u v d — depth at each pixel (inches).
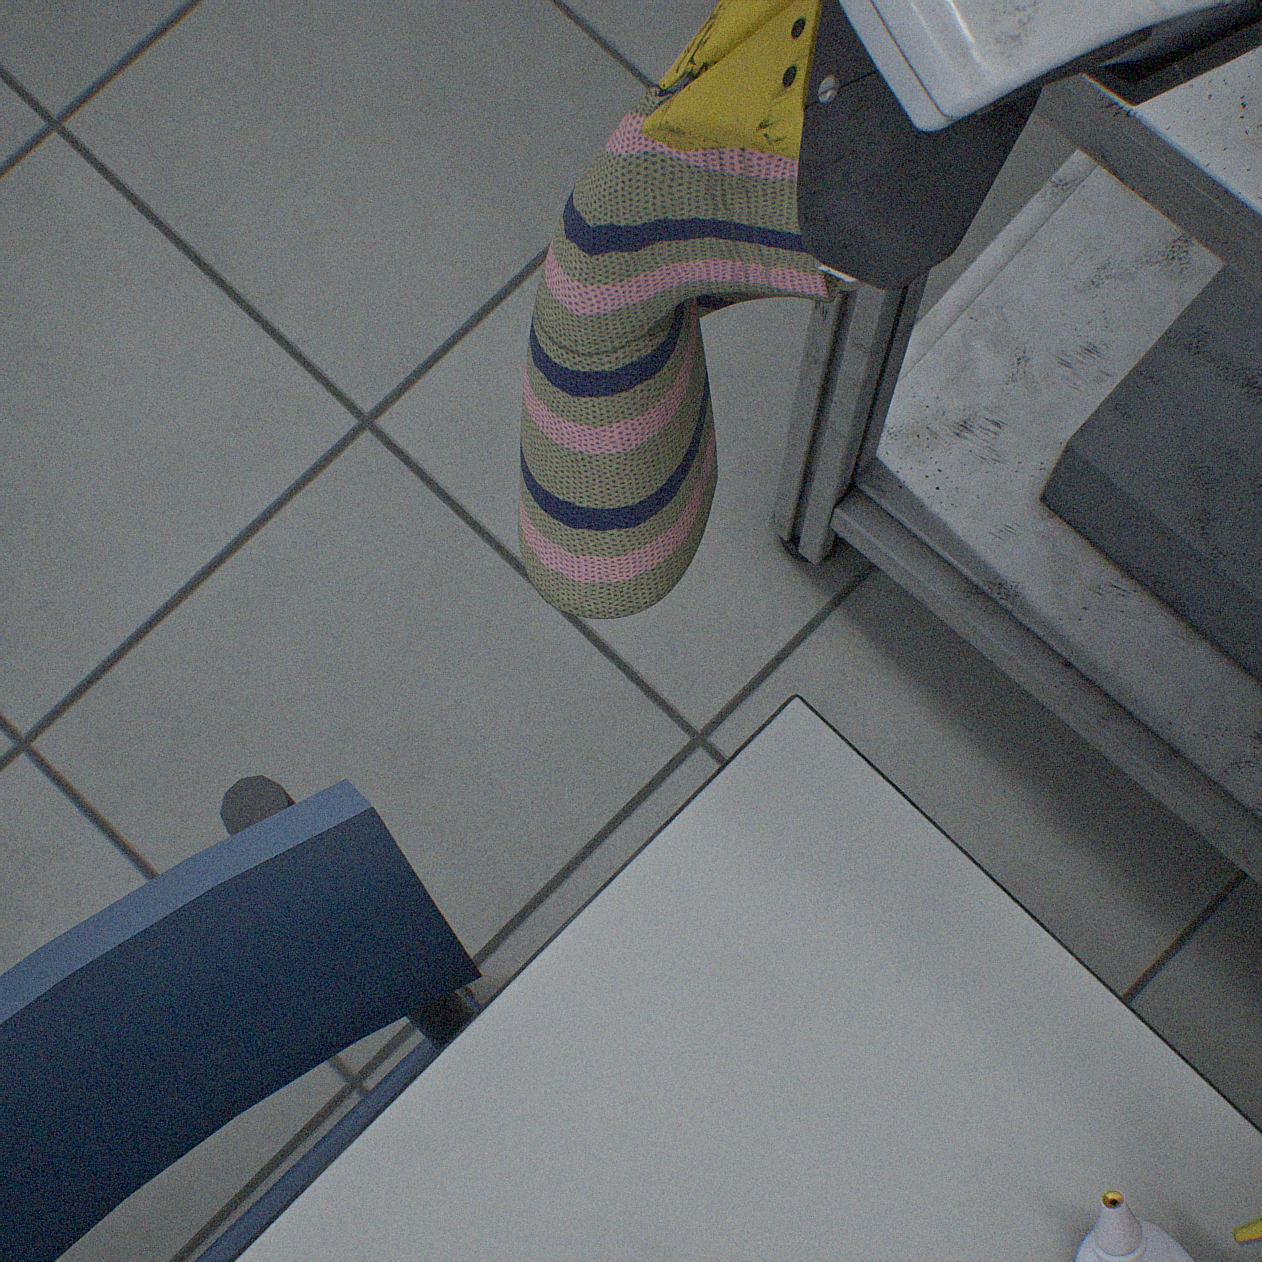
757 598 65.81
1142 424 56.59
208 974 33.22
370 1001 37.46
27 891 63.85
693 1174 33.56
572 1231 33.37
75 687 65.18
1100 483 56.89
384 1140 33.66
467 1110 33.76
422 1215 33.42
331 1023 37.42
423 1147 33.64
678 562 32.26
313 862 31.82
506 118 69.19
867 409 55.16
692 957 34.28
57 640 65.48
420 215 68.47
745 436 66.92
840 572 66.00
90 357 67.42
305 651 65.43
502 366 67.39
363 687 65.19
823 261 20.67
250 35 69.79
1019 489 60.38
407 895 34.51
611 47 69.80
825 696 65.17
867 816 34.77
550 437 30.26
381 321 67.70
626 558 31.51
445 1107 33.77
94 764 64.67
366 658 65.38
